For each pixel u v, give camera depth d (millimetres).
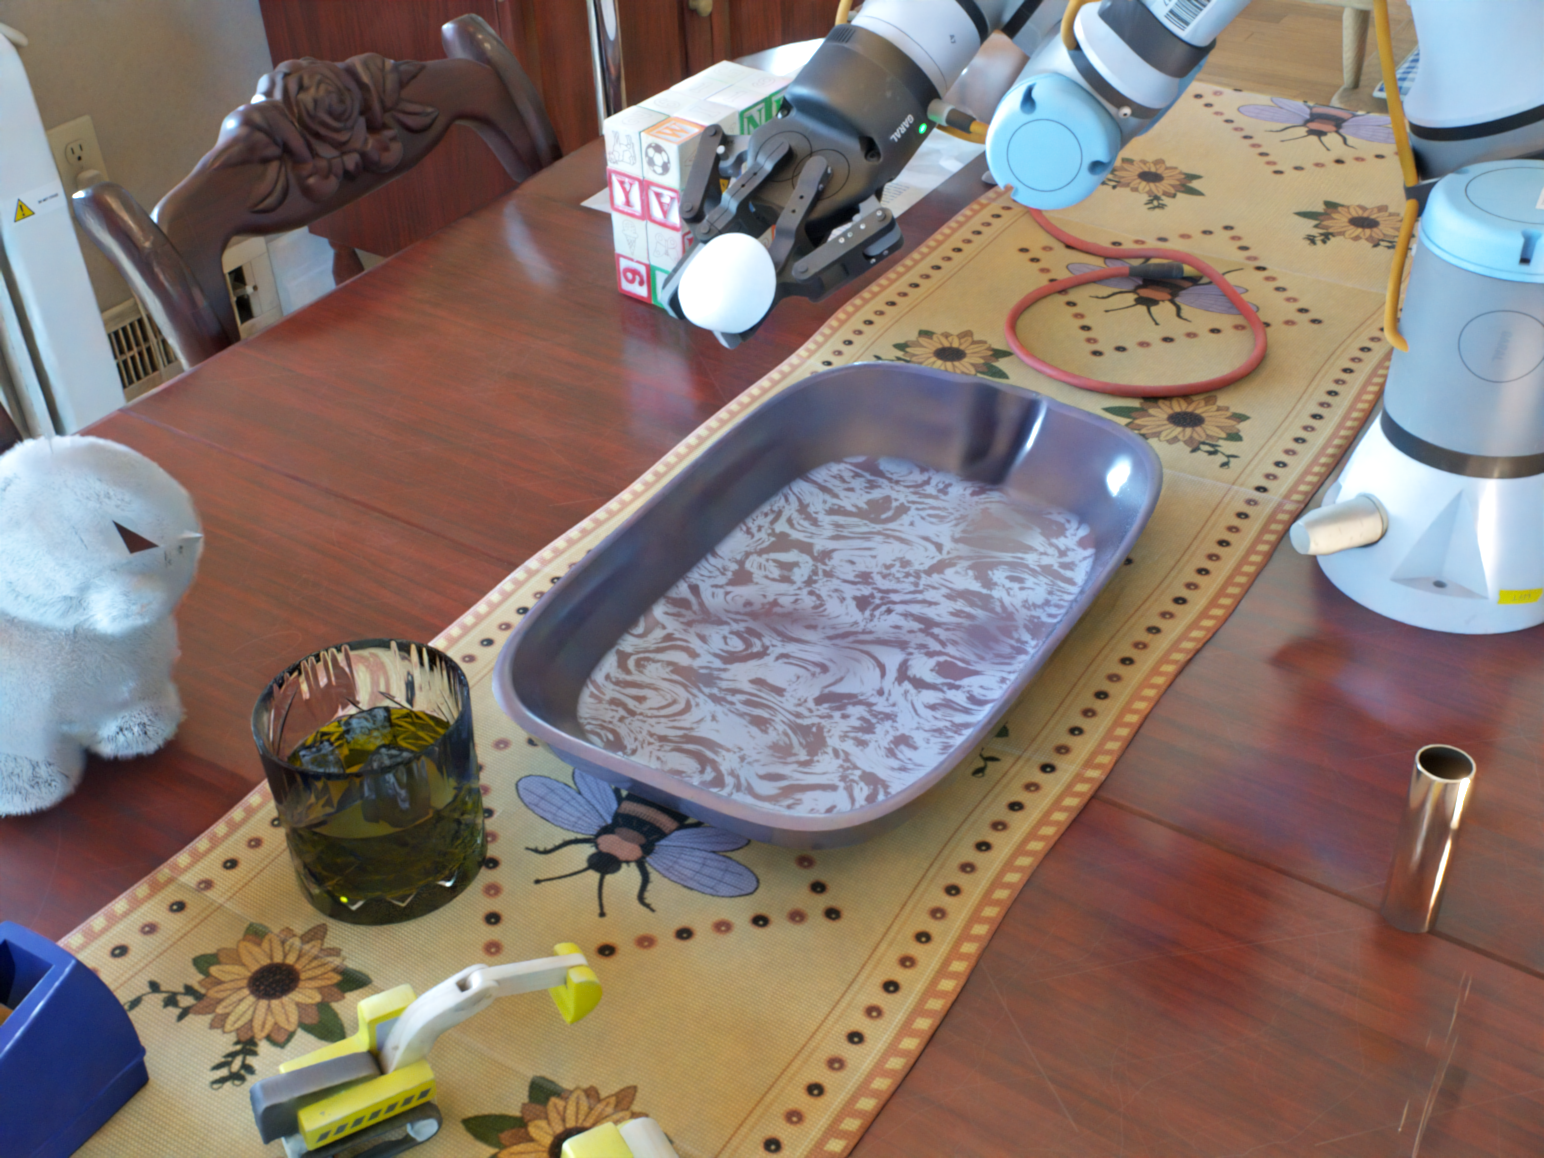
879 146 966
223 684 929
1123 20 879
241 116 1273
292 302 2755
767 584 967
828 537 999
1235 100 1468
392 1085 690
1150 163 1386
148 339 2582
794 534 1002
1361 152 1387
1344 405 1107
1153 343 1175
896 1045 735
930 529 1003
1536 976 763
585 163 1418
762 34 2760
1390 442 931
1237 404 1113
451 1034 747
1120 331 1188
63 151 2379
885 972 765
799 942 780
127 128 2454
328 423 1125
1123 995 756
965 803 844
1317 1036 738
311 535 1031
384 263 1293
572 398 1143
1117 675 913
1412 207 935
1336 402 1110
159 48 2458
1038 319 1204
